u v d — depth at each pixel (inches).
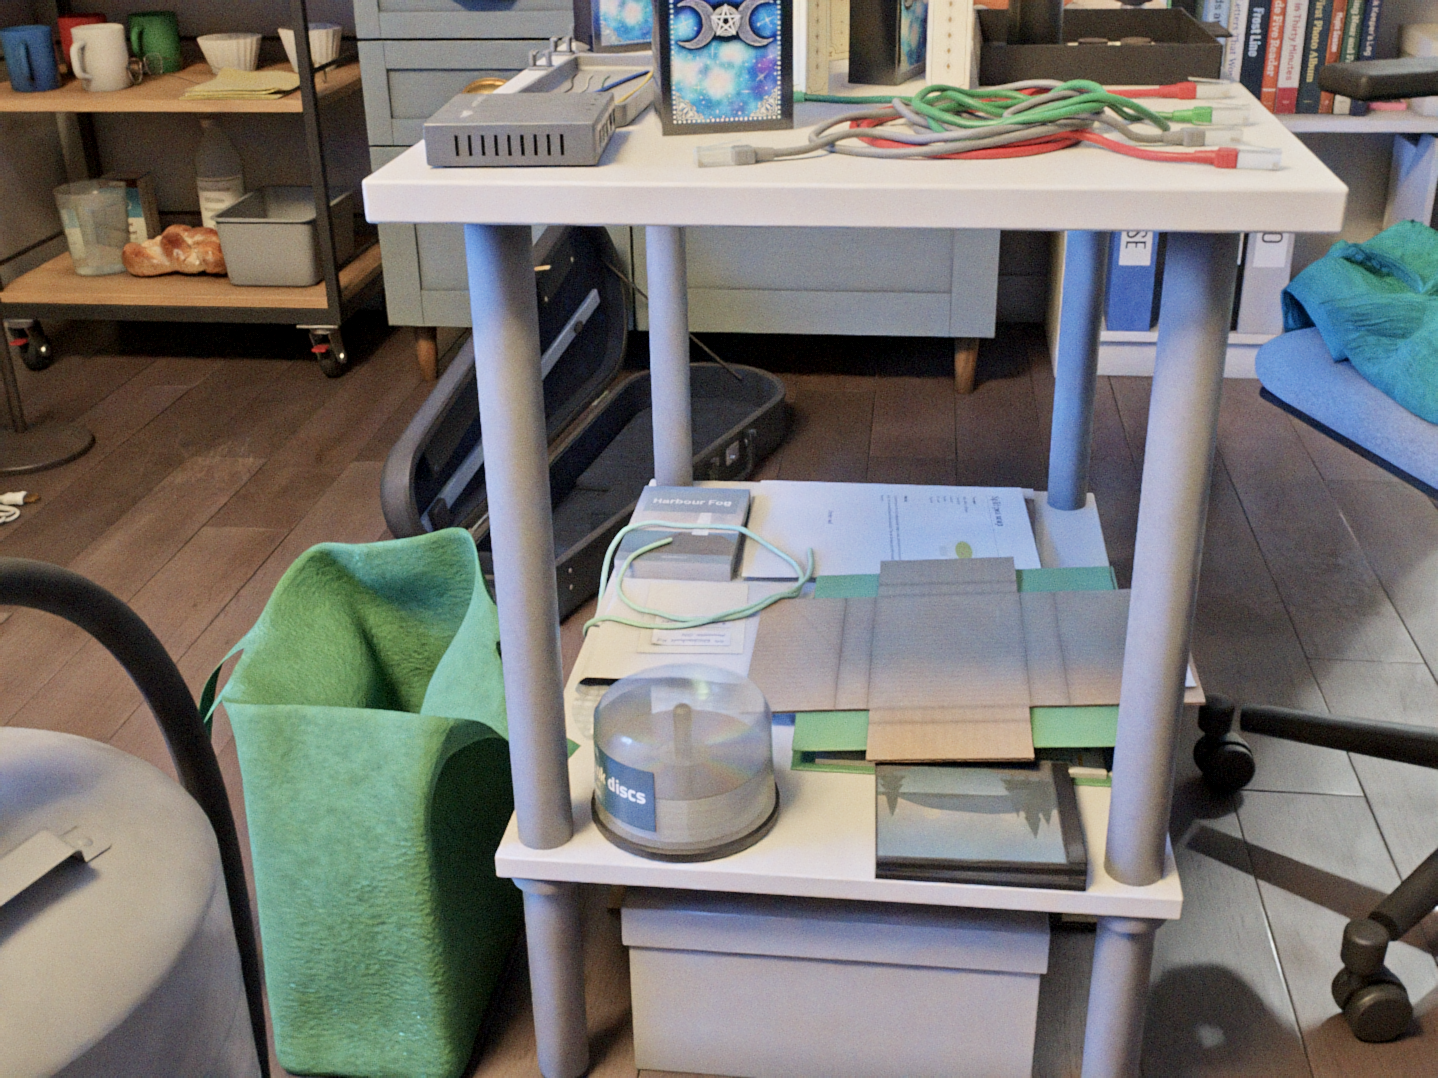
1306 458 90.72
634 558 58.98
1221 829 58.70
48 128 117.14
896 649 51.58
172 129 117.44
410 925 44.73
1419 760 55.61
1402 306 47.62
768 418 91.30
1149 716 39.76
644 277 99.01
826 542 60.98
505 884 50.22
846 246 96.87
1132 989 43.45
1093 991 44.23
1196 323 35.40
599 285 96.82
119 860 18.16
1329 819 59.13
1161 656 39.01
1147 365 103.67
